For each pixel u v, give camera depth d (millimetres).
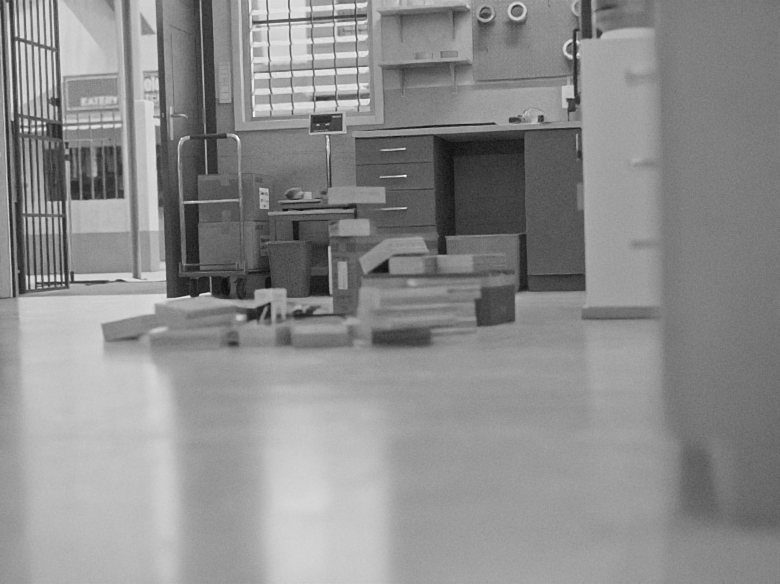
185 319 3872
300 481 1680
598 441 1925
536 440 1951
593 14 4610
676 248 1335
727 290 1326
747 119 1314
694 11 1320
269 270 7234
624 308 4510
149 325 4283
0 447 2044
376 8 7306
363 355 3439
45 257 14493
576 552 1265
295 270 6921
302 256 6908
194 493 1621
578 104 6741
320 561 1261
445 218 7132
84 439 2101
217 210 7122
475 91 7418
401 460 1814
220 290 7770
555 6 7282
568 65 7284
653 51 1332
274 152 7674
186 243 7380
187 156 7446
